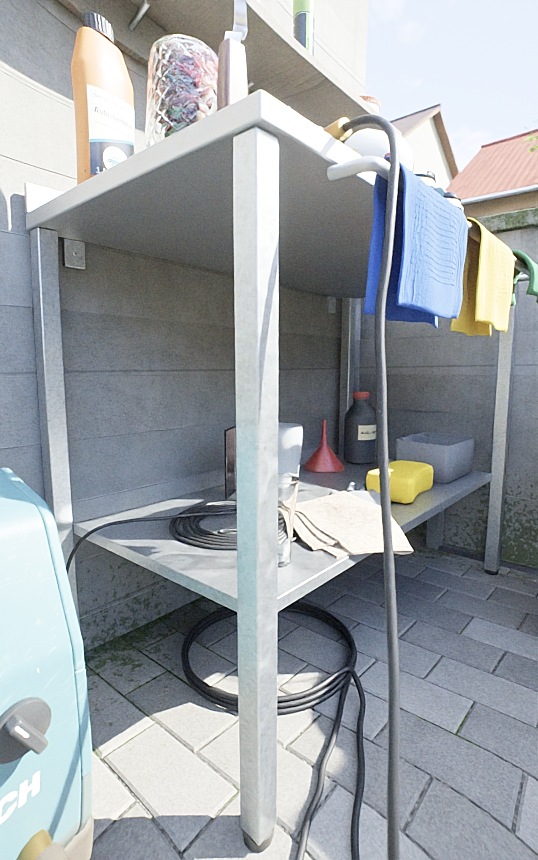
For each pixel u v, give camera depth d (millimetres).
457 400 1501
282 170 556
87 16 684
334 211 701
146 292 1003
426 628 1054
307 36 1140
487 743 719
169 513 926
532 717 774
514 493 1417
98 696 823
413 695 831
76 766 493
